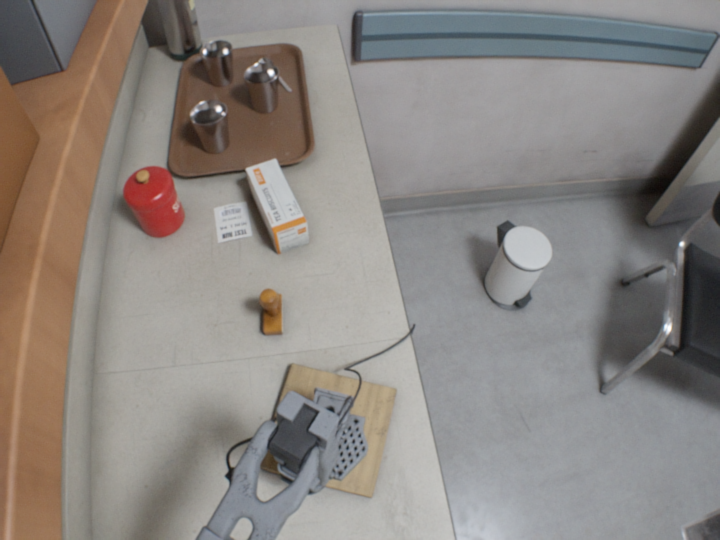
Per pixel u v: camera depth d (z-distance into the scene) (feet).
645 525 4.382
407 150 5.429
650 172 6.520
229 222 2.622
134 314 2.309
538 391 5.205
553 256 6.174
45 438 0.352
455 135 5.333
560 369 5.350
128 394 2.092
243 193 2.739
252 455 1.194
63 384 0.405
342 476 1.864
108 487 1.856
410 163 5.630
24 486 0.302
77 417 1.874
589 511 4.493
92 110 0.536
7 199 0.406
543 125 5.382
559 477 4.695
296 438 1.225
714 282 4.298
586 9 4.013
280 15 3.715
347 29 3.951
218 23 3.657
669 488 4.590
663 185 6.863
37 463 0.330
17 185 0.425
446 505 1.912
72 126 0.485
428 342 5.479
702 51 4.451
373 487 1.897
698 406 5.106
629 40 4.289
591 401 5.149
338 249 2.563
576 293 5.893
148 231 2.507
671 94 5.129
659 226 6.556
